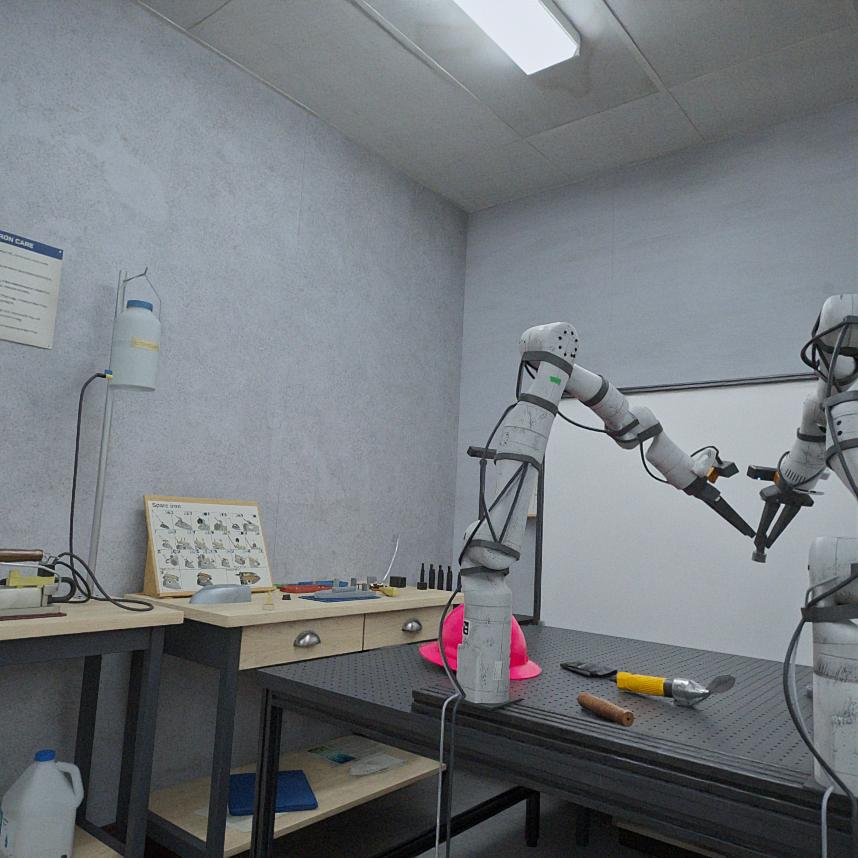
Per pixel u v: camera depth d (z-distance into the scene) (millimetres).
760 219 2767
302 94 2739
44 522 2006
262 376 2625
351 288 3011
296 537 2723
